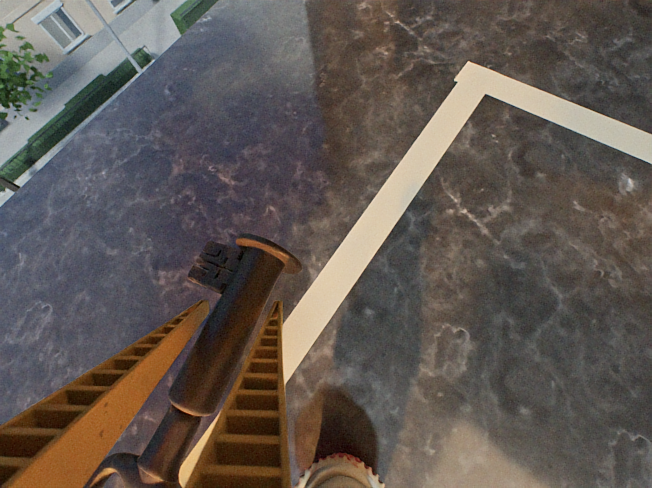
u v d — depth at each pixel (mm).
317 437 264
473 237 306
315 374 281
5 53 8756
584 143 326
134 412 105
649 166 311
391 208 326
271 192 348
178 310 315
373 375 275
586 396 253
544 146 330
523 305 281
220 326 145
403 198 328
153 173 374
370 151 351
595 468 237
